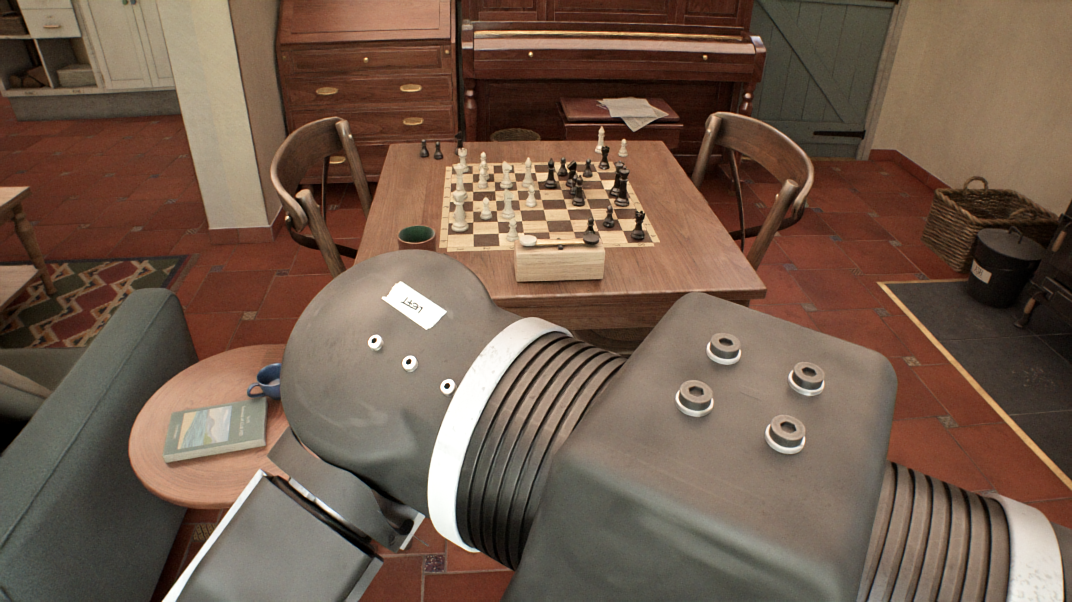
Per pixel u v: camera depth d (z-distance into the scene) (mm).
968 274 2809
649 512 176
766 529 162
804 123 3834
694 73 3004
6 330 2272
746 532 163
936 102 3561
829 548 157
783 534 161
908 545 181
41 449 1009
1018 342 2359
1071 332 2423
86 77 4348
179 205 3222
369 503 258
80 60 4586
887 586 178
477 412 237
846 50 3624
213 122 2577
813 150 3955
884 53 3631
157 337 1352
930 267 2852
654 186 1615
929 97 3619
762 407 200
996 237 2505
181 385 1221
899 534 184
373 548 278
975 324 2458
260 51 2709
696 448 186
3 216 2219
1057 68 2747
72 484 1018
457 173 1494
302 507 252
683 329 235
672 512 172
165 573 1481
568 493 191
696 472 178
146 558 1238
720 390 207
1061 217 2159
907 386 2141
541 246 1208
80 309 2403
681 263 1295
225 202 2771
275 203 2935
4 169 3638
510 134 3333
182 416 1124
